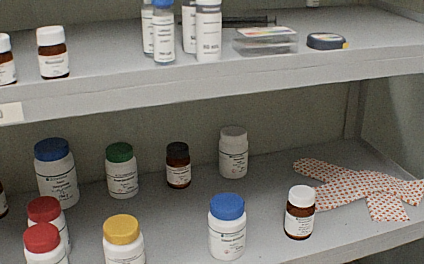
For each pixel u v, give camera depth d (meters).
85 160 0.994
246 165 1.028
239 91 0.586
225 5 0.954
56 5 0.839
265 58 0.578
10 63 0.525
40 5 0.828
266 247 0.812
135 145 1.020
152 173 1.043
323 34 0.705
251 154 1.137
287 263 0.754
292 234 0.823
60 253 0.679
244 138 0.995
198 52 0.614
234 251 0.770
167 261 0.777
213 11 0.584
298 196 0.795
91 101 0.525
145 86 0.540
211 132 1.072
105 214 0.898
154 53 0.595
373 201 0.924
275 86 0.601
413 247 1.558
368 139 1.252
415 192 0.948
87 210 0.909
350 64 0.627
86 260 0.773
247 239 0.833
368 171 1.020
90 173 1.011
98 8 0.869
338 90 1.146
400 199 0.935
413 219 0.877
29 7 0.822
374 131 1.248
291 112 1.125
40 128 0.929
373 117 1.225
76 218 0.883
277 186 0.996
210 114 1.051
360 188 0.955
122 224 0.703
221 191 0.978
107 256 0.700
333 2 1.036
